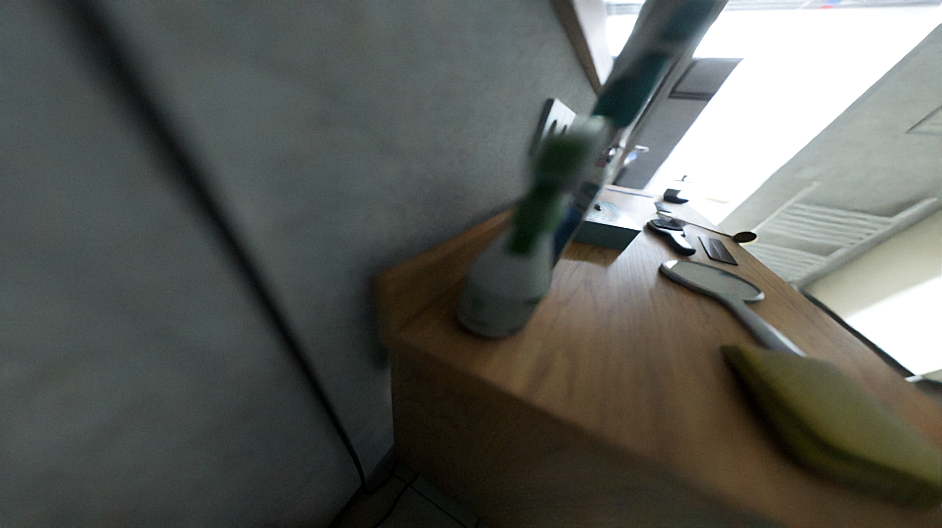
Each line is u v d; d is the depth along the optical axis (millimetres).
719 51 2142
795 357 191
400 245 200
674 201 919
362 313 205
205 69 70
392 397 340
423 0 111
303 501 325
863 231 1566
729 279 343
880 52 1825
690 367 200
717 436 152
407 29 112
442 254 196
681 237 476
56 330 72
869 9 1754
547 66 253
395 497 642
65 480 93
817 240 1619
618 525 233
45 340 72
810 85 2039
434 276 203
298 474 267
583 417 152
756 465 140
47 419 81
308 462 273
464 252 235
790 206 1593
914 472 124
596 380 178
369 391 316
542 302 255
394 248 195
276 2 75
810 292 1771
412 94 133
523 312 178
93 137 61
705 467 136
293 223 115
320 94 97
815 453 136
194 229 86
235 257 76
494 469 315
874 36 1801
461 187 235
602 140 84
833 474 136
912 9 1688
